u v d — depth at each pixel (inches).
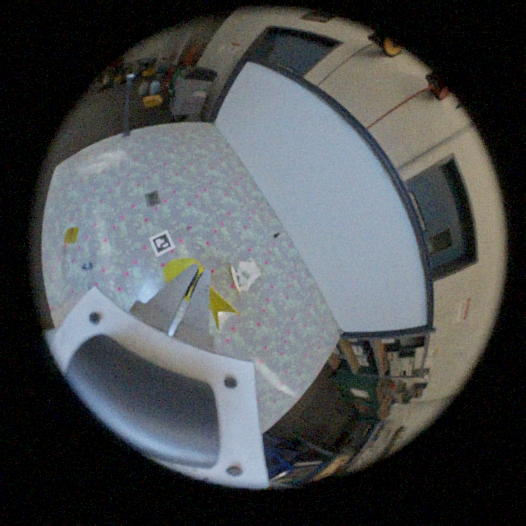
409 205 12.10
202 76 35.92
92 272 9.20
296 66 27.75
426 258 12.09
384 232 17.10
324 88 26.87
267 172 28.08
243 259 23.69
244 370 2.06
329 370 61.55
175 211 19.56
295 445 26.23
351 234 21.43
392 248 16.85
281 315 23.90
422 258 13.15
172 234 18.36
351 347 50.72
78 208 8.20
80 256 8.05
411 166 23.25
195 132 26.94
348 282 25.19
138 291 13.21
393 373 42.35
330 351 27.22
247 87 19.17
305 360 22.92
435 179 20.42
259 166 28.75
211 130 30.32
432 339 26.44
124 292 11.89
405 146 21.57
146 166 17.91
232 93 22.23
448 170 14.42
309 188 23.43
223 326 18.13
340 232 22.78
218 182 25.99
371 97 19.33
